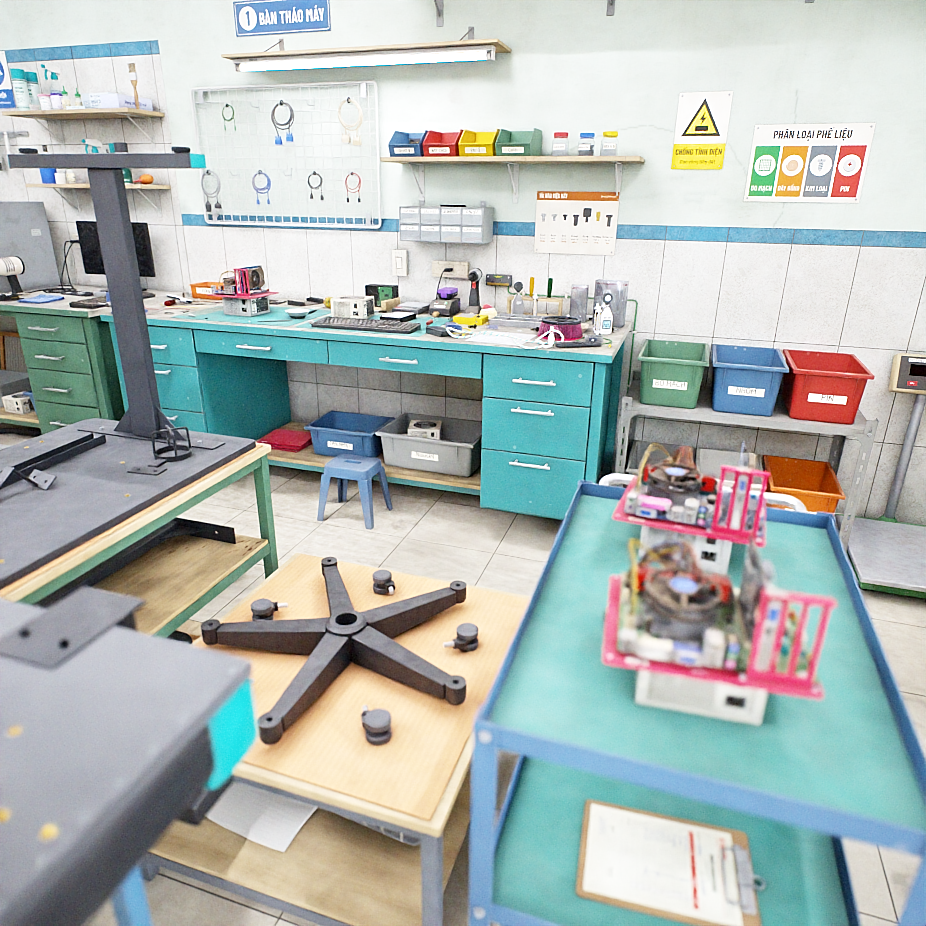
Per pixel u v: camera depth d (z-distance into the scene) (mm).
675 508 1149
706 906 933
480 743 809
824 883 971
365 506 2957
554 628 1023
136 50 3377
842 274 2748
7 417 3855
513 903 938
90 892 557
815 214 2706
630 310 3059
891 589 2498
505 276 3156
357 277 3423
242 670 742
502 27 2828
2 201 3595
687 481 1175
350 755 1234
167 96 3410
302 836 1444
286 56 2972
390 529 2981
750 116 2661
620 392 3202
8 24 3553
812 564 1211
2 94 3708
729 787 723
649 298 3015
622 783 1132
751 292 2877
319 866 1380
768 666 773
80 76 3525
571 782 1132
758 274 2845
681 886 960
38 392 3454
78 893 545
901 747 809
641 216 2910
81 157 1551
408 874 1366
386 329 2724
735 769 775
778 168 2688
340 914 1289
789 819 713
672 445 3156
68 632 794
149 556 1803
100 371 3295
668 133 2770
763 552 1250
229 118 3346
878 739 821
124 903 746
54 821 561
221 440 1795
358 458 3059
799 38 2528
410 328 2725
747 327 2929
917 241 2630
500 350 2534
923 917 699
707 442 3154
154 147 3528
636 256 2972
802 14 2501
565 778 1140
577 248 3035
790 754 797
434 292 3322
